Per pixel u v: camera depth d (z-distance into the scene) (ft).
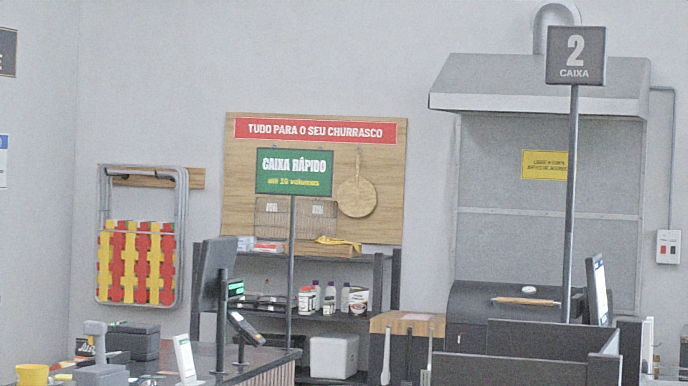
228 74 29.577
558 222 28.018
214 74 29.645
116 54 30.122
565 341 11.981
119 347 19.926
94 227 30.287
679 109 27.555
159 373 18.902
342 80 29.037
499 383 9.796
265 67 29.397
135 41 30.023
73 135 30.248
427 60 28.641
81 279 30.370
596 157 27.836
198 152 29.746
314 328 29.241
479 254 28.375
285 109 29.314
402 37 28.748
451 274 28.473
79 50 30.308
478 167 28.355
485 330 25.872
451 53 27.425
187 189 29.454
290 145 29.165
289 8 29.266
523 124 28.144
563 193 27.988
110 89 30.164
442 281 28.635
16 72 27.742
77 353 29.507
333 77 29.079
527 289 26.115
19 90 27.891
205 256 18.580
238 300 28.104
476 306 25.985
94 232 30.289
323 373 27.739
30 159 28.456
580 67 17.271
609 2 27.823
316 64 29.155
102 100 30.207
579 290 26.035
